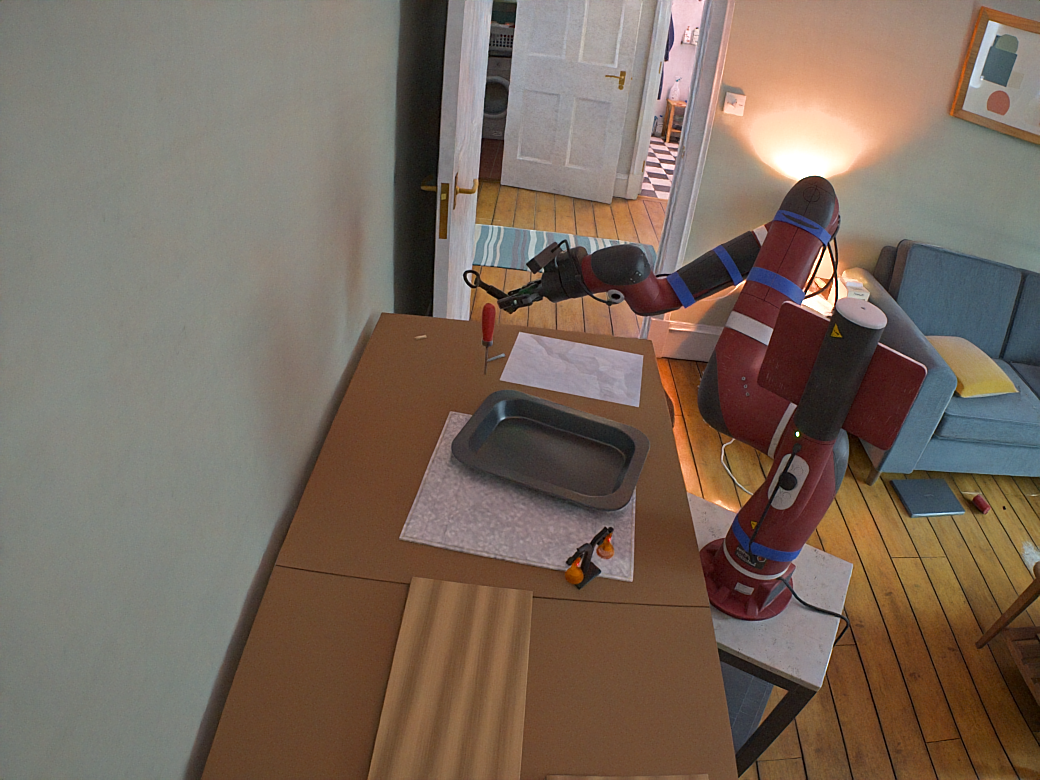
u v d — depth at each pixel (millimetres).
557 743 836
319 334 1302
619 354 1707
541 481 1220
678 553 1158
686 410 2809
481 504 1210
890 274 2686
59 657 476
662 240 2876
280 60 873
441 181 1805
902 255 2567
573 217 4632
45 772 444
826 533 2249
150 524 666
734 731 1369
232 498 914
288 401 1147
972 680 1698
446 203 1842
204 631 816
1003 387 2253
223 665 882
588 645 981
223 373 851
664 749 836
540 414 1424
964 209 2617
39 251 433
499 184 5102
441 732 817
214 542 853
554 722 864
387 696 853
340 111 1224
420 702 852
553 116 4691
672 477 1329
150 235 613
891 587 2037
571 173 4891
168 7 543
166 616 702
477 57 2012
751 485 2440
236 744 765
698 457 2553
